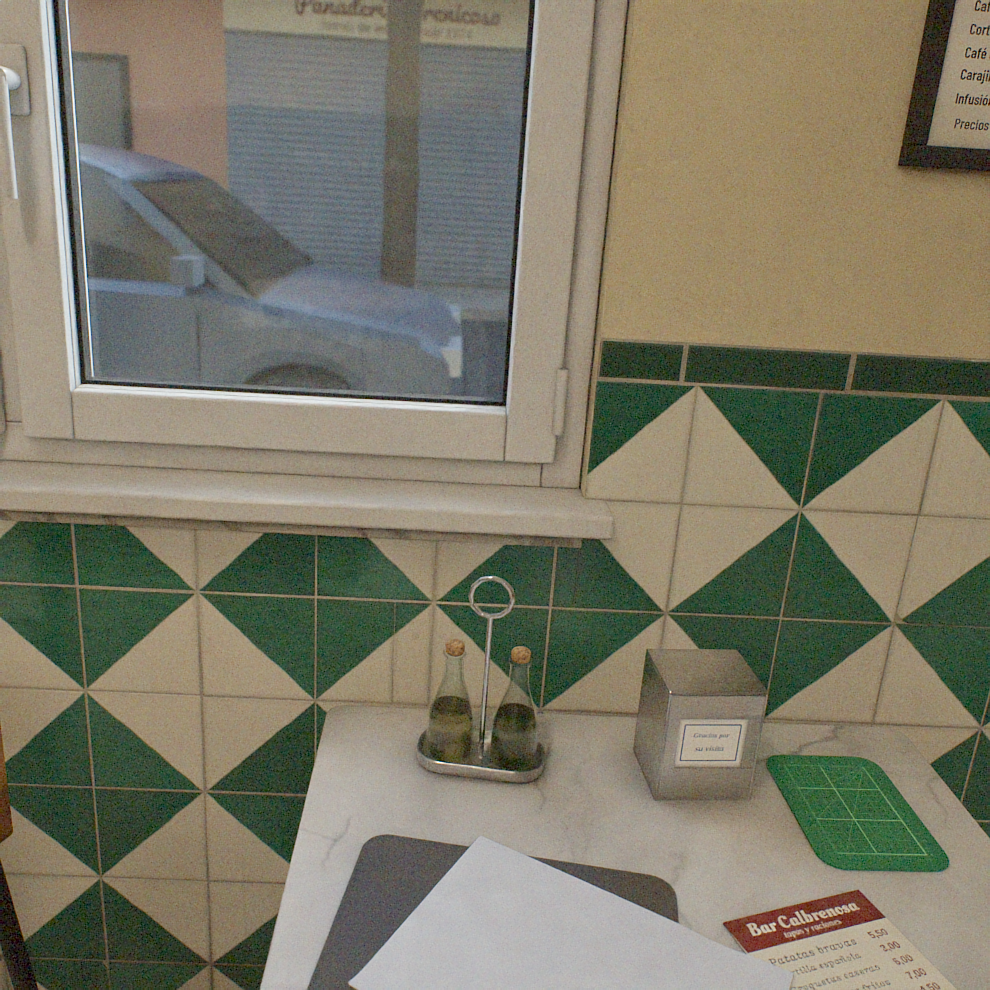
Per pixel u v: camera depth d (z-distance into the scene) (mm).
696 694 920
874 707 1226
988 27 962
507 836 891
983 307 1063
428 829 894
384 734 1041
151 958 1335
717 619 1181
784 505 1133
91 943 1325
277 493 1080
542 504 1099
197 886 1296
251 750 1229
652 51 972
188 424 1101
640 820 925
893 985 745
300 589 1157
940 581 1169
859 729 1109
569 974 736
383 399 1133
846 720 1231
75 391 1088
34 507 1054
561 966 743
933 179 1018
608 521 1072
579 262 1072
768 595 1171
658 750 946
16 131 997
